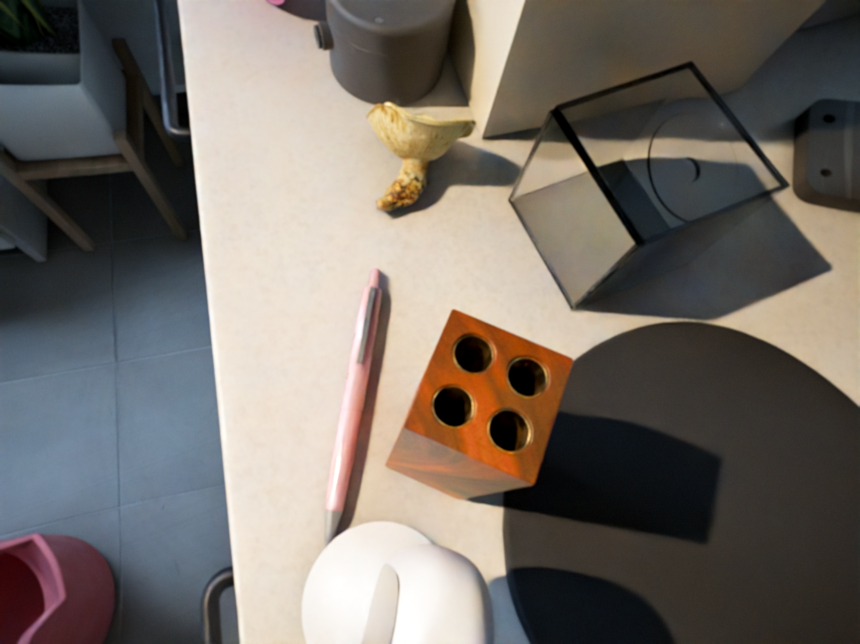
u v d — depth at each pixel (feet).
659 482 0.858
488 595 0.487
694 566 0.818
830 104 1.140
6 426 3.674
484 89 1.019
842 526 0.858
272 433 0.855
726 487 0.863
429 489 0.843
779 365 0.945
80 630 2.966
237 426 0.855
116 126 3.235
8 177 3.272
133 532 3.499
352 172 1.040
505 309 0.962
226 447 0.843
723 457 0.880
